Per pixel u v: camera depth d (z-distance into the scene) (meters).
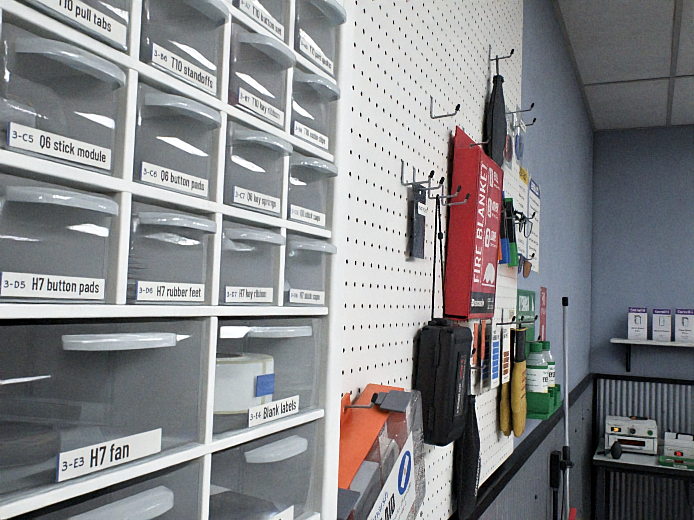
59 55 0.240
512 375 1.568
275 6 0.363
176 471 0.299
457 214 1.167
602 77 3.346
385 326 0.917
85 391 0.322
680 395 4.046
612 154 4.302
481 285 1.217
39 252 0.259
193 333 0.300
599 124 4.204
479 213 1.176
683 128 4.150
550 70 2.506
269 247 0.355
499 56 1.576
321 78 0.380
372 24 0.863
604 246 4.286
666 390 4.080
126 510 0.308
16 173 0.218
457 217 1.167
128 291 0.316
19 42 0.229
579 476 3.492
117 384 0.315
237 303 0.362
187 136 0.308
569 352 3.196
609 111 3.919
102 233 0.248
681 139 4.151
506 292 1.682
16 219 0.265
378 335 0.894
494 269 1.306
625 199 4.255
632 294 4.204
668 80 3.355
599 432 4.207
